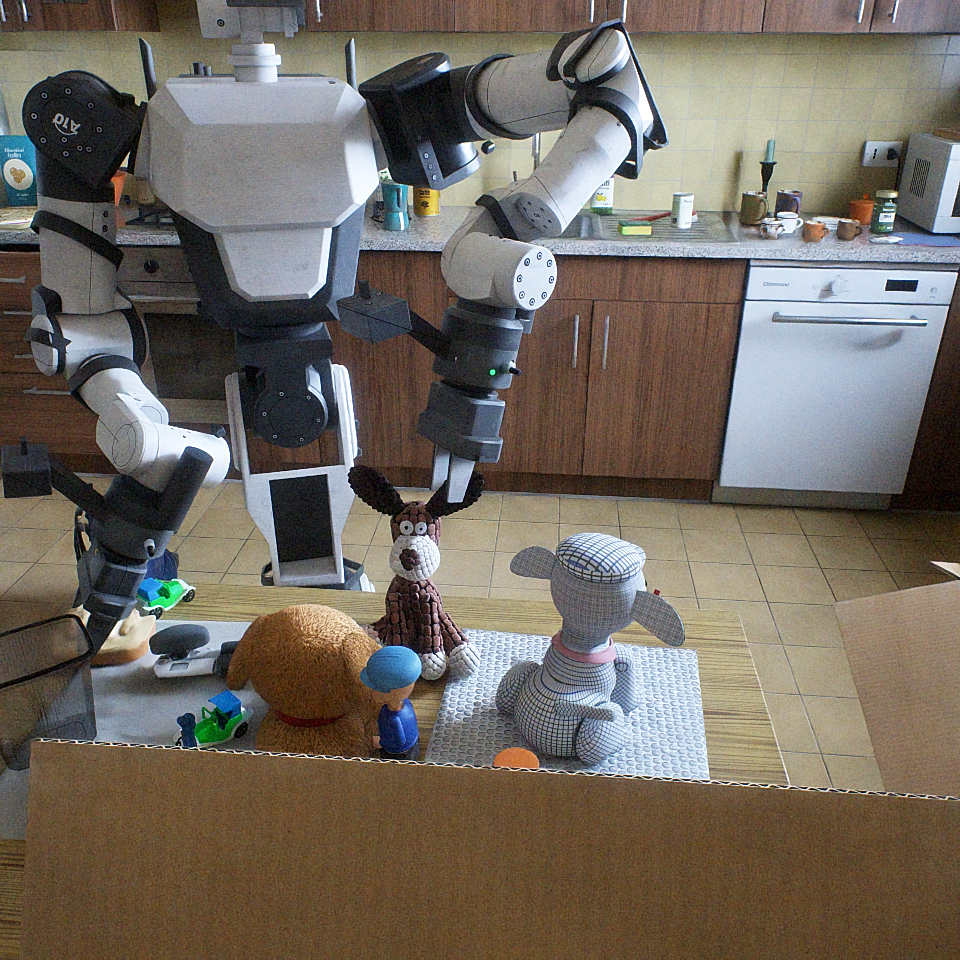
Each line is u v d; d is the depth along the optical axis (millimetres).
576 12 2564
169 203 1051
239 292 1118
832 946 341
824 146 2967
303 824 358
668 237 2688
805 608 2482
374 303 851
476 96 1069
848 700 2137
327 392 1256
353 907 355
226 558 2712
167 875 361
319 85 1053
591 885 348
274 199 1063
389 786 356
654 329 2717
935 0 2470
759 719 997
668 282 2648
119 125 1028
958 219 2660
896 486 2867
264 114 1025
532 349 2782
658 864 347
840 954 340
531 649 1111
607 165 943
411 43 2940
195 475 979
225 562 2691
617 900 347
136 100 3101
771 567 2675
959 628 1079
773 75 2885
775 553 2748
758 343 2695
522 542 2803
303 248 1107
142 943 361
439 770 355
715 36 2849
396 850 355
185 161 1019
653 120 1011
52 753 366
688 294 2659
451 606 1195
